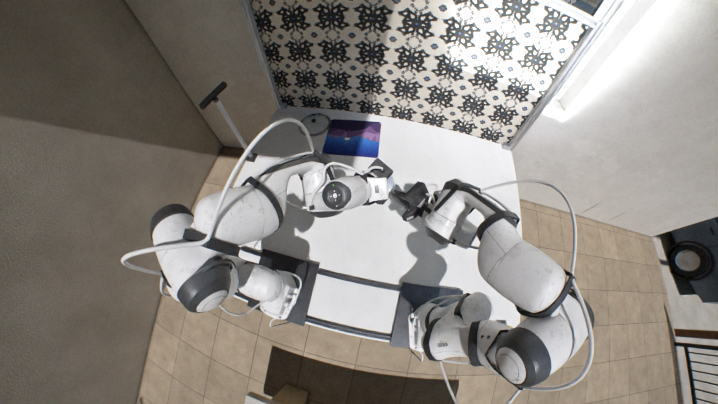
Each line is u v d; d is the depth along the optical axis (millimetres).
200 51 1039
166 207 295
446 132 1330
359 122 1345
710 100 405
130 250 1122
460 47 817
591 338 174
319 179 573
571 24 505
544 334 220
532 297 255
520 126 1118
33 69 352
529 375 194
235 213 316
